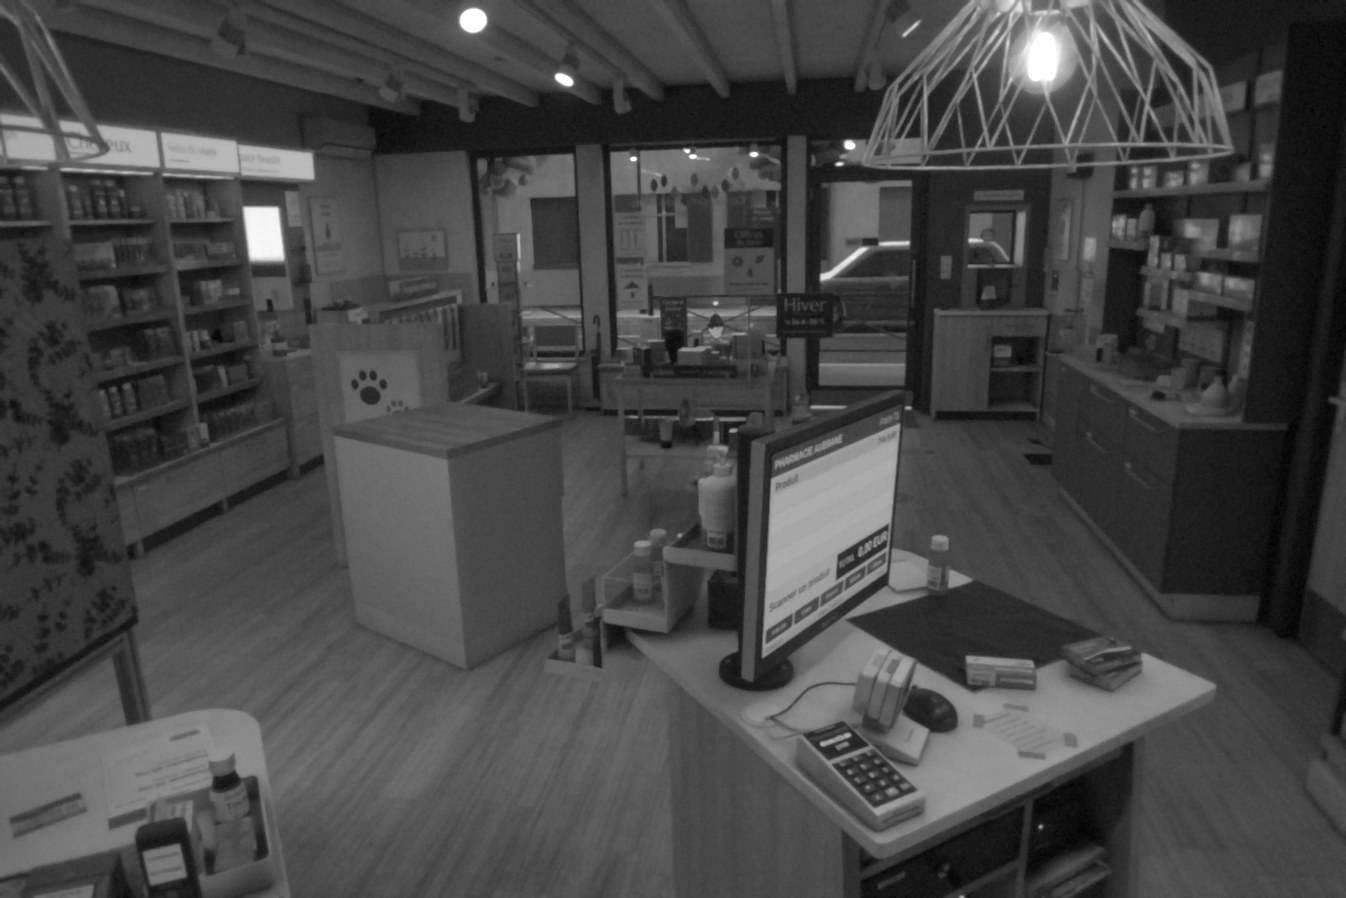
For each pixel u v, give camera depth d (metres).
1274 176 3.308
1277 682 3.281
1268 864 2.357
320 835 2.613
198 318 5.949
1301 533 3.498
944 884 1.320
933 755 1.225
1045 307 7.462
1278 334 3.445
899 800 1.089
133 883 1.005
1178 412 3.768
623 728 3.148
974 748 1.238
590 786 2.824
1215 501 3.663
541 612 3.913
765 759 1.264
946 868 1.307
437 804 2.750
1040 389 7.468
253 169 6.239
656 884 2.390
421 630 3.730
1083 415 4.920
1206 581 3.751
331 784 2.859
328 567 4.725
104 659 2.314
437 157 8.280
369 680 3.525
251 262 6.509
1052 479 5.907
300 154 6.822
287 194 6.953
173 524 5.246
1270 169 3.551
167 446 5.159
